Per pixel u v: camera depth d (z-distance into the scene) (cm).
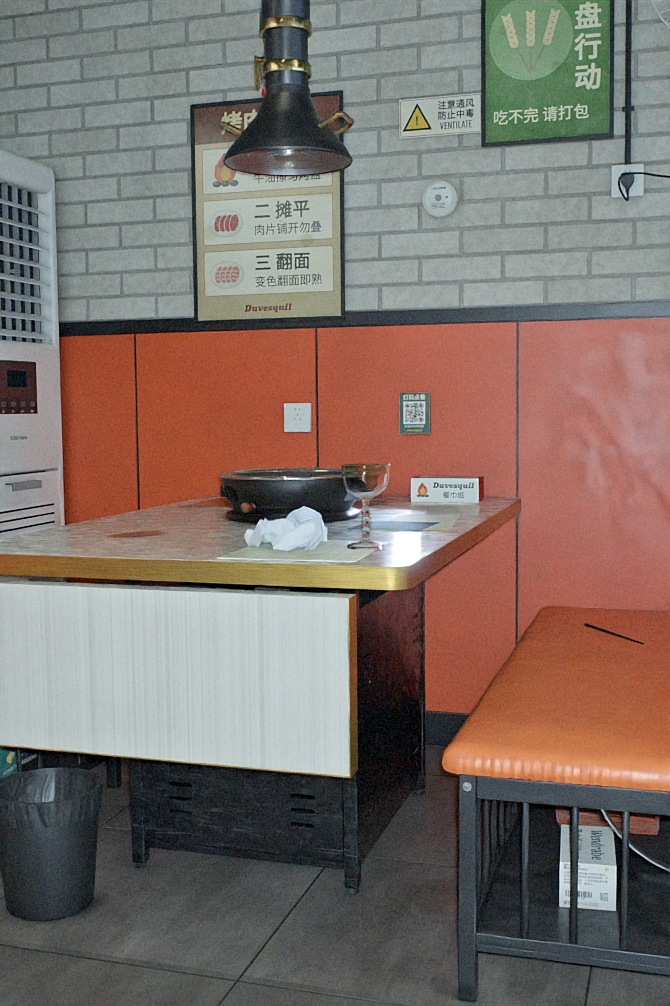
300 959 208.7
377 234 331.7
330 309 337.0
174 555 205.1
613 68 307.2
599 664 242.6
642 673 234.5
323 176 334.1
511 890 213.1
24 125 362.0
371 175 330.4
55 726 204.1
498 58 316.4
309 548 207.9
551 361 319.9
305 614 188.1
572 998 193.7
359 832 236.5
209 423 352.1
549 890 212.9
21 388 341.8
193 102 344.6
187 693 195.8
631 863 224.9
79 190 358.3
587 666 241.0
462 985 192.9
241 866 251.4
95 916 227.1
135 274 355.1
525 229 318.9
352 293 335.2
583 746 187.1
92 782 238.4
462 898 191.6
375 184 330.3
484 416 326.8
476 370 326.4
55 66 357.1
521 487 325.5
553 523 323.7
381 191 330.1
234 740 193.9
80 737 202.8
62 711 203.4
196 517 274.4
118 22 349.5
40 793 241.4
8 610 204.9
